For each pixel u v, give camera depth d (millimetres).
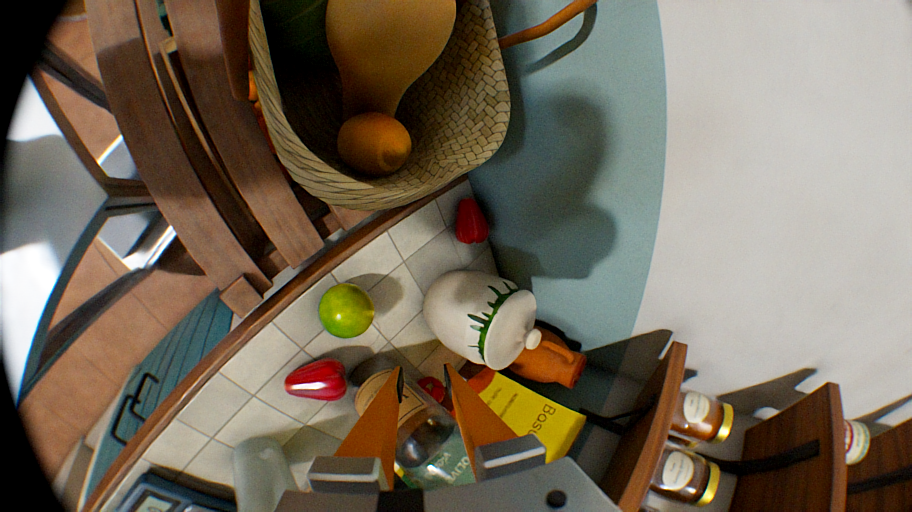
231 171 162
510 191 392
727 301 250
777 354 216
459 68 211
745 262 208
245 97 89
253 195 188
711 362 321
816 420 119
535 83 249
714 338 294
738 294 233
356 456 62
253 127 167
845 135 64
